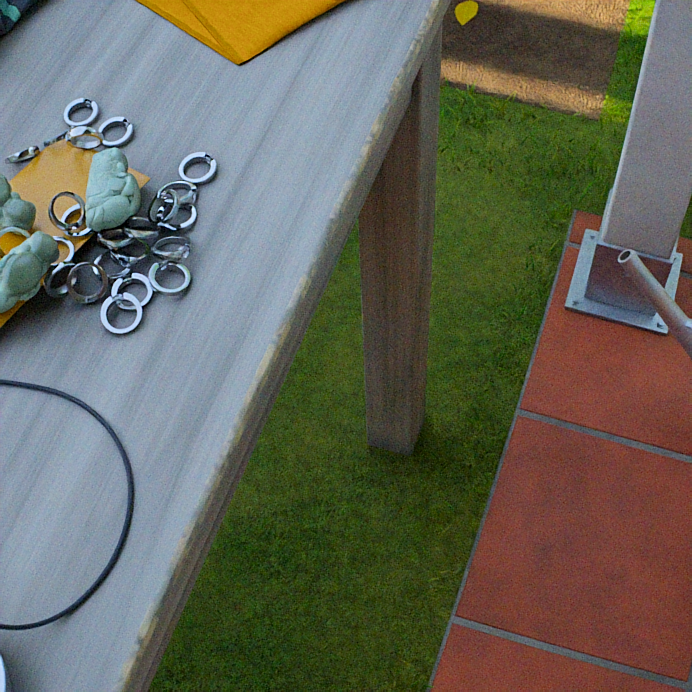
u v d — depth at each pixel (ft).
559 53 5.737
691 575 4.031
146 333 1.803
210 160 2.001
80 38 2.256
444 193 5.173
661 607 3.965
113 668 1.478
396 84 2.129
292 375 4.620
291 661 3.914
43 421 1.713
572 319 4.730
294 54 2.188
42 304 1.847
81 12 2.310
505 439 4.409
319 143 2.038
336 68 2.158
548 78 5.622
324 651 3.932
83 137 2.077
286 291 1.841
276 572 4.117
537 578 4.060
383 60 2.168
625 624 3.936
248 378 1.746
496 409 4.490
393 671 3.879
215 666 3.910
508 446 4.390
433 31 2.295
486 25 5.886
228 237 1.914
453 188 5.190
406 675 3.868
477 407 4.499
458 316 4.763
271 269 1.869
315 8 2.229
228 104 2.110
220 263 1.881
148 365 1.767
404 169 2.933
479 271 4.899
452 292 4.838
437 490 4.291
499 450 4.381
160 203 1.925
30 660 1.486
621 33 5.830
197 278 1.865
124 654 1.490
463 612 3.996
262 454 4.410
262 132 2.061
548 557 4.106
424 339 3.849
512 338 4.687
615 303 4.710
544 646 3.911
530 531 4.171
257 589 4.080
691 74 3.532
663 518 4.174
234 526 4.233
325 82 2.135
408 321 3.552
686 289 4.803
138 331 1.806
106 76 2.178
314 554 4.155
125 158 1.909
